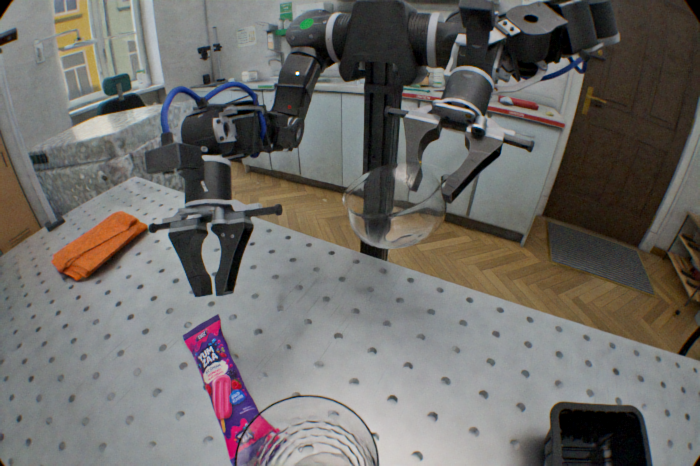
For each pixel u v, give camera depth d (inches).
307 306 16.61
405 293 17.44
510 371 12.78
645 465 6.05
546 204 84.45
